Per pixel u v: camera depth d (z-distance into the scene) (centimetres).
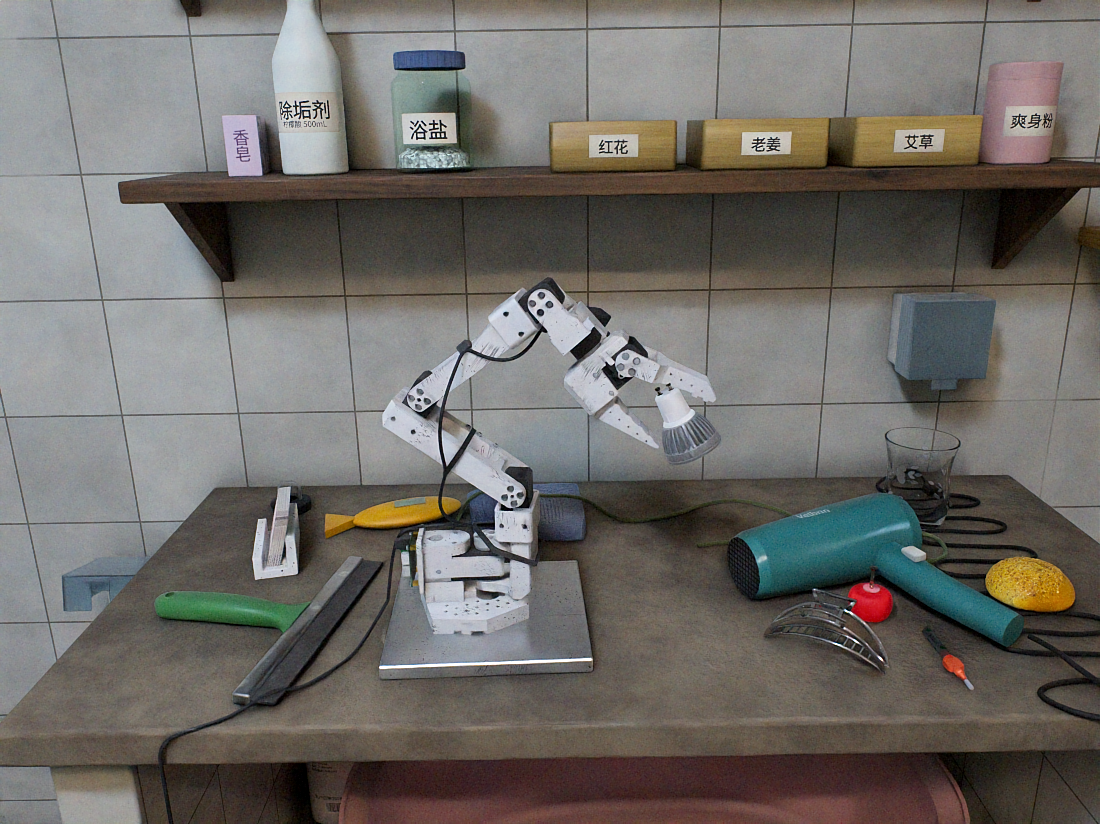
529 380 113.0
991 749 70.4
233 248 107.9
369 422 114.6
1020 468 116.8
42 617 123.1
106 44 100.9
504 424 114.8
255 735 69.7
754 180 89.1
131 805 76.6
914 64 101.8
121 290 109.4
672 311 110.4
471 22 100.3
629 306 110.2
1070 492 117.9
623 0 99.7
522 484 78.1
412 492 114.1
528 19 100.2
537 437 115.3
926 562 84.3
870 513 88.2
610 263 108.6
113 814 76.9
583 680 75.0
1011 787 101.3
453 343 111.5
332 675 76.2
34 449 115.6
